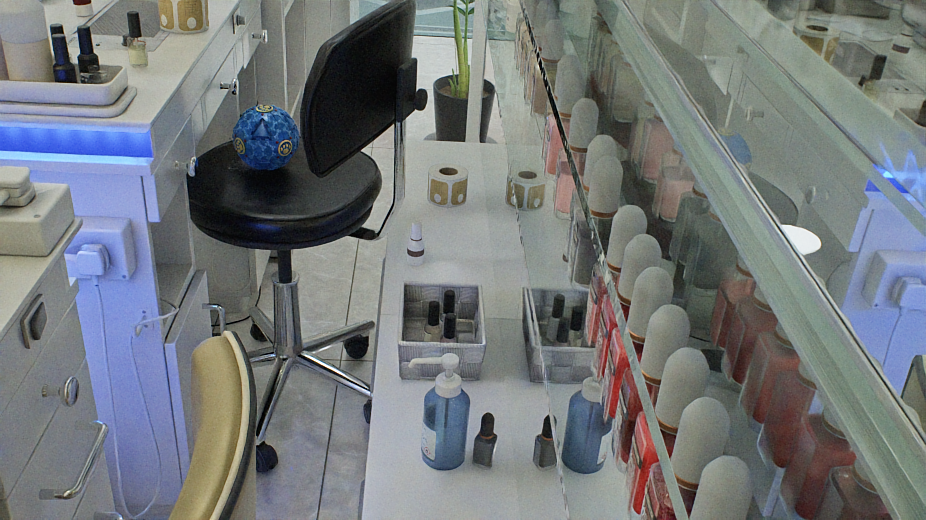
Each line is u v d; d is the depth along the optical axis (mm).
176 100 1343
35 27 1140
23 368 846
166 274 1524
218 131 1914
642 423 370
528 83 791
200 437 609
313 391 1944
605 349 450
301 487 1700
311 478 1722
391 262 1617
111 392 1352
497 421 1264
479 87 2286
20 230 859
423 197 1848
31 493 875
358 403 1920
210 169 1639
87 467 928
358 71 1381
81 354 995
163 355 1398
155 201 1265
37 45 1150
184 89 1387
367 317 2200
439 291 1444
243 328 2125
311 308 2216
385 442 1211
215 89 1597
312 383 1967
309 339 1901
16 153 1224
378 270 2391
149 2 1660
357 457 1779
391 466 1173
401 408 1274
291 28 2444
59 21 1519
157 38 1477
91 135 1220
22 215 860
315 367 1835
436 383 1126
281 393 1781
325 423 1859
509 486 1157
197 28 1510
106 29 1505
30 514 875
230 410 622
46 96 1169
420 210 1797
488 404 1295
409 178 1921
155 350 1392
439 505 1120
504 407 1291
